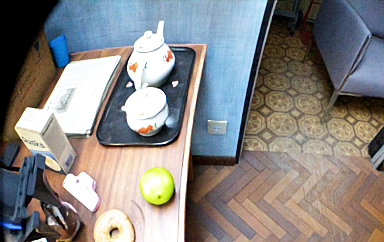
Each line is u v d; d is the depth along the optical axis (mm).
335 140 1692
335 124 1764
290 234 1310
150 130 486
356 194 1534
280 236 1291
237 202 1315
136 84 484
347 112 1860
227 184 1346
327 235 1360
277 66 1916
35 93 429
